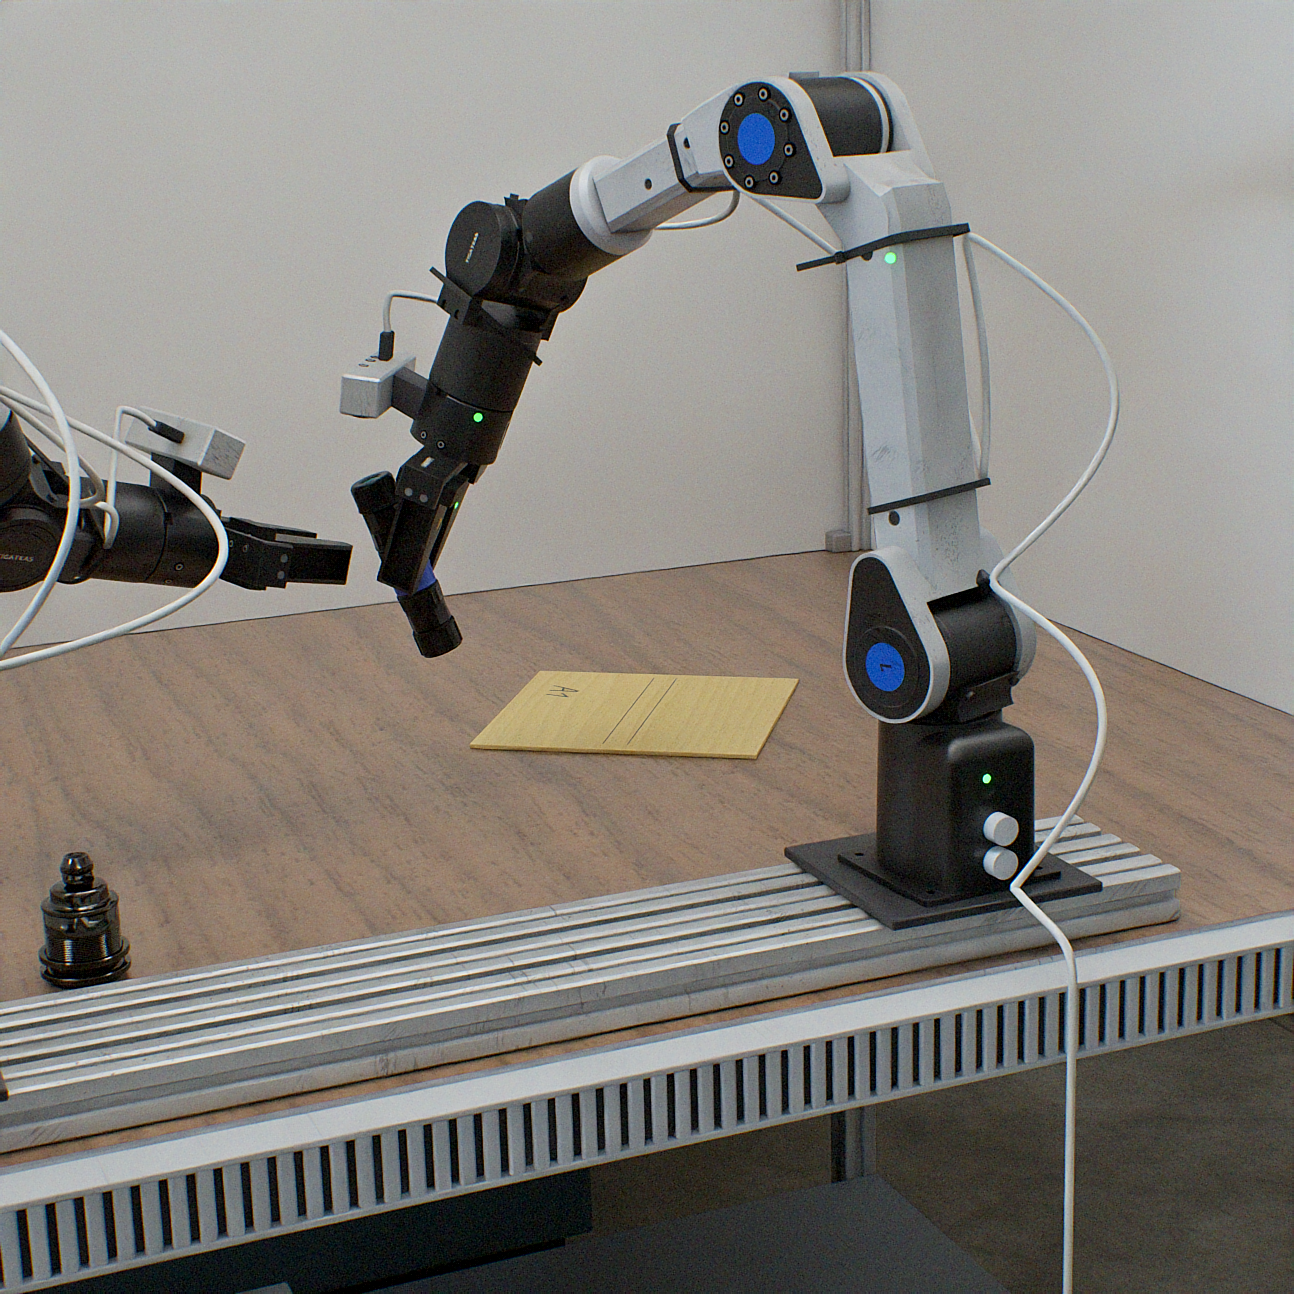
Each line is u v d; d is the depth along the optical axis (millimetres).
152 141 1935
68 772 1646
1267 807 1505
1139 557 1848
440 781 1602
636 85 2085
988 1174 2875
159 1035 1143
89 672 1903
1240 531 1725
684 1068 1167
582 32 2055
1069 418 1915
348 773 1625
